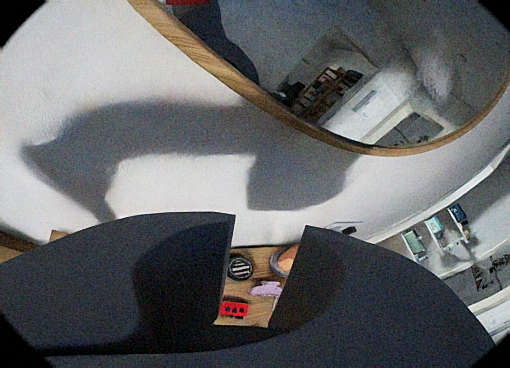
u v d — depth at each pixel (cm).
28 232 21.8
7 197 9.9
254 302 35.2
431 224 126.9
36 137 7.6
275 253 48.1
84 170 13.2
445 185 48.2
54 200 15.3
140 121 11.2
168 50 7.2
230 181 20.2
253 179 20.7
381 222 67.3
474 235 89.4
